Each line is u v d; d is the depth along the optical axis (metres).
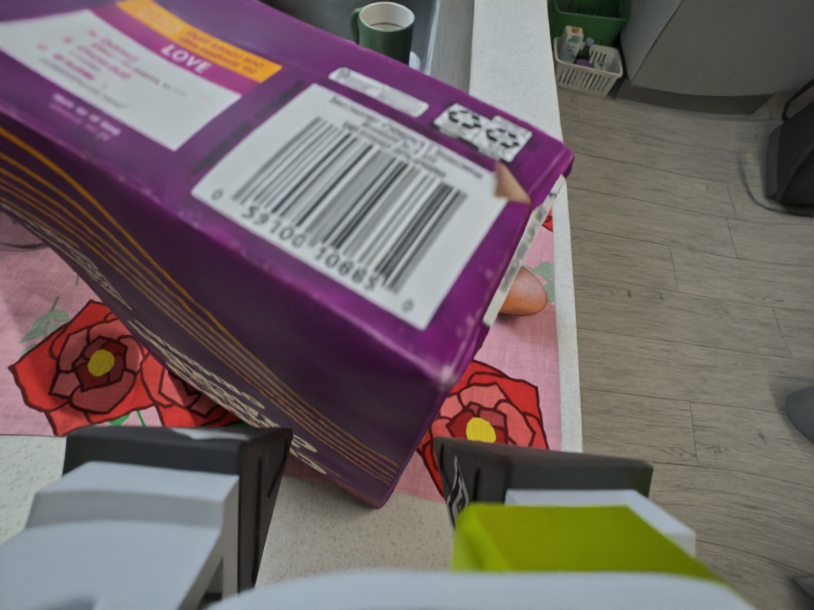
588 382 1.264
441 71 0.418
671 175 1.683
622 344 1.328
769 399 1.285
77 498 0.053
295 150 0.074
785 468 1.196
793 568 1.093
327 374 0.078
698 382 1.291
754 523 1.124
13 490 0.236
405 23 0.637
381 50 0.616
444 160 0.077
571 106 1.809
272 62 0.085
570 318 0.312
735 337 1.374
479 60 0.437
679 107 1.849
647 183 1.646
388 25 0.653
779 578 1.080
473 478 0.084
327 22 0.694
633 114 1.832
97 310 0.284
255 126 0.075
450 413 0.273
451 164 0.076
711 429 1.227
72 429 0.249
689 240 1.539
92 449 0.060
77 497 0.053
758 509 1.140
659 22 1.588
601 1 1.955
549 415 0.278
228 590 0.058
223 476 0.062
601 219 1.541
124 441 0.061
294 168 0.072
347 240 0.067
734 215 1.618
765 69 1.667
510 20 0.479
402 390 0.068
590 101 1.840
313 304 0.064
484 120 0.087
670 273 1.464
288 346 0.075
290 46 0.091
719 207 1.631
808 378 1.328
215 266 0.070
